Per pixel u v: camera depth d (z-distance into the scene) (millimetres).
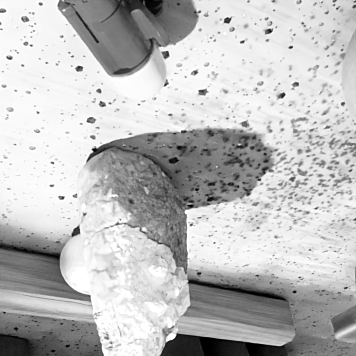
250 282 518
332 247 480
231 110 322
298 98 320
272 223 434
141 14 232
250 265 489
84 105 304
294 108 327
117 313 313
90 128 319
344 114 337
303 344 685
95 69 284
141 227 319
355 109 271
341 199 414
